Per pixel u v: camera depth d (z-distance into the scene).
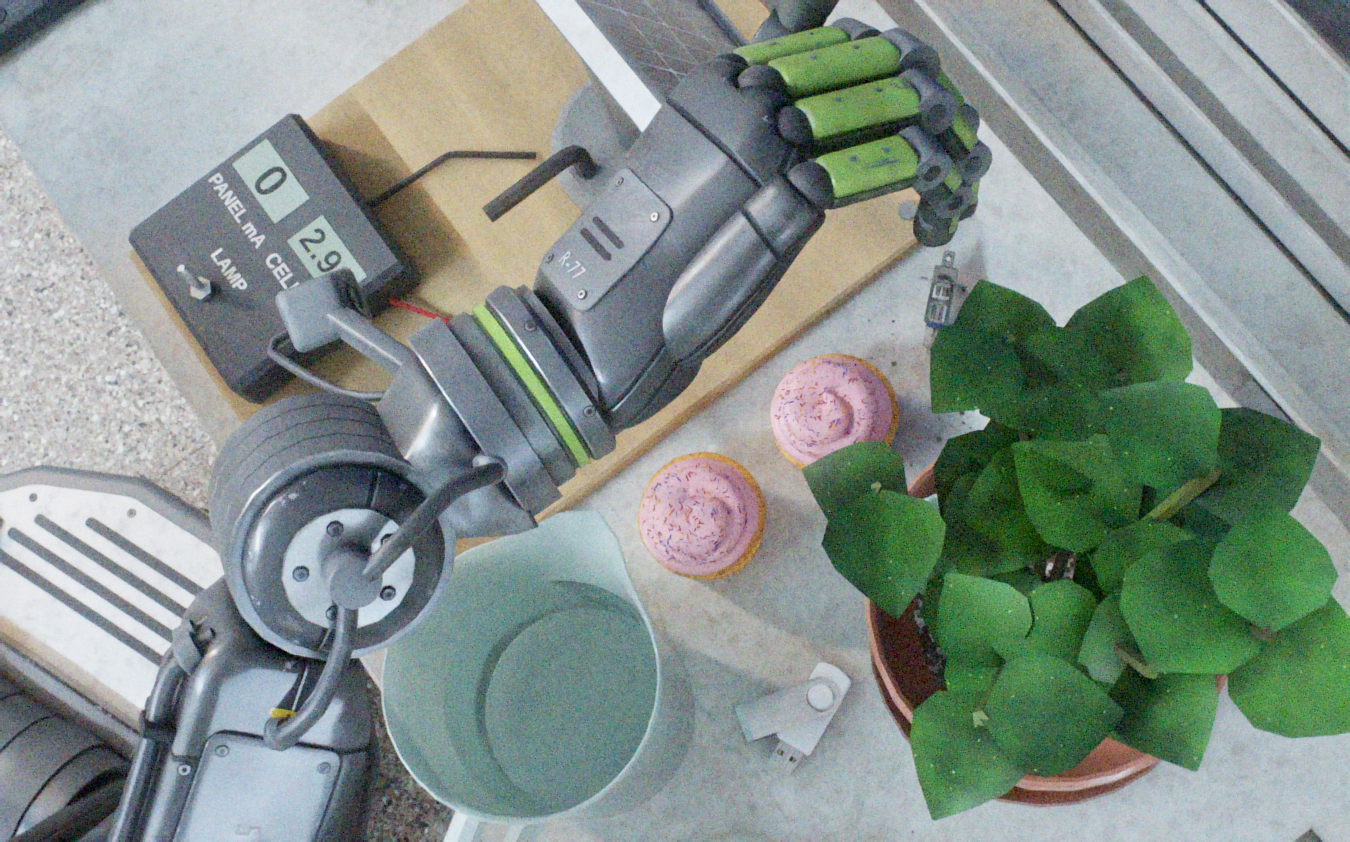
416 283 0.955
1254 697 0.588
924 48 0.556
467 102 0.986
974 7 0.915
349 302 0.625
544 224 0.961
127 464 1.909
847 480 0.696
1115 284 0.922
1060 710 0.589
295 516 0.515
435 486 0.532
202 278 0.940
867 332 0.935
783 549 0.913
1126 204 0.880
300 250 0.939
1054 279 0.927
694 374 0.546
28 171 2.015
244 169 0.956
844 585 0.904
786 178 0.523
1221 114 0.859
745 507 0.880
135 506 1.627
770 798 0.883
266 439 0.540
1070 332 0.641
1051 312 0.923
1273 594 0.570
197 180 1.014
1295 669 0.594
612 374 0.535
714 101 0.543
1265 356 0.851
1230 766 0.855
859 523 0.672
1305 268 0.869
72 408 1.935
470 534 0.541
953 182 0.543
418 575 0.532
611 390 0.536
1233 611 0.582
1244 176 0.848
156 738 0.537
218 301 0.940
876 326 0.935
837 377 0.877
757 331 0.929
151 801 0.547
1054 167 0.979
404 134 0.987
